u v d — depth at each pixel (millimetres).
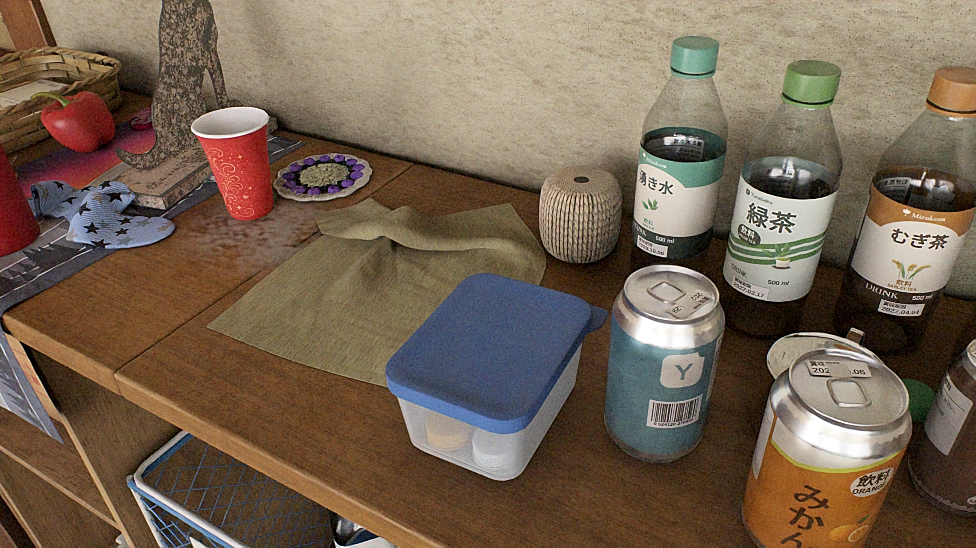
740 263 585
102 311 680
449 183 868
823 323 629
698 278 472
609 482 497
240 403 572
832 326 625
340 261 734
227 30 1001
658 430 479
